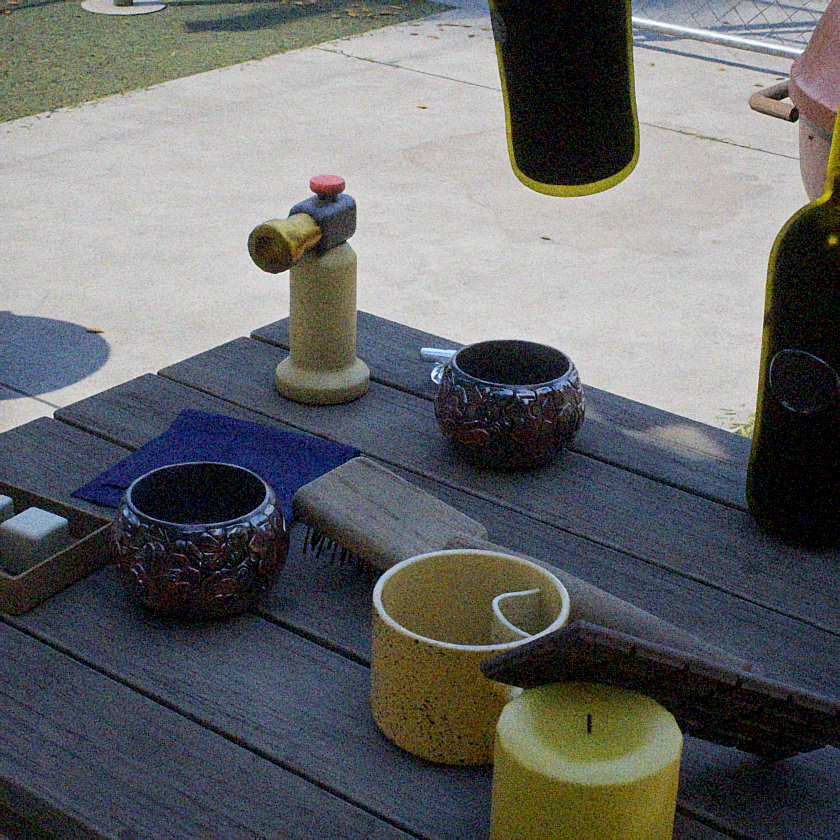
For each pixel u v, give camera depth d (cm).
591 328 288.5
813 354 94.4
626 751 69.4
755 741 80.1
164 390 116.1
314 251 110.9
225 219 330.0
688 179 360.7
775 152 379.4
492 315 292.1
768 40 470.0
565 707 72.0
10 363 268.8
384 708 81.3
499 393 104.2
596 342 283.4
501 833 71.0
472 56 444.6
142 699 84.8
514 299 298.8
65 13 471.3
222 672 87.3
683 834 77.2
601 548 99.3
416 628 86.1
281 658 88.5
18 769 79.6
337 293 112.5
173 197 340.2
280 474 105.0
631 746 69.7
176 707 84.9
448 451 109.7
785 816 78.5
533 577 84.3
